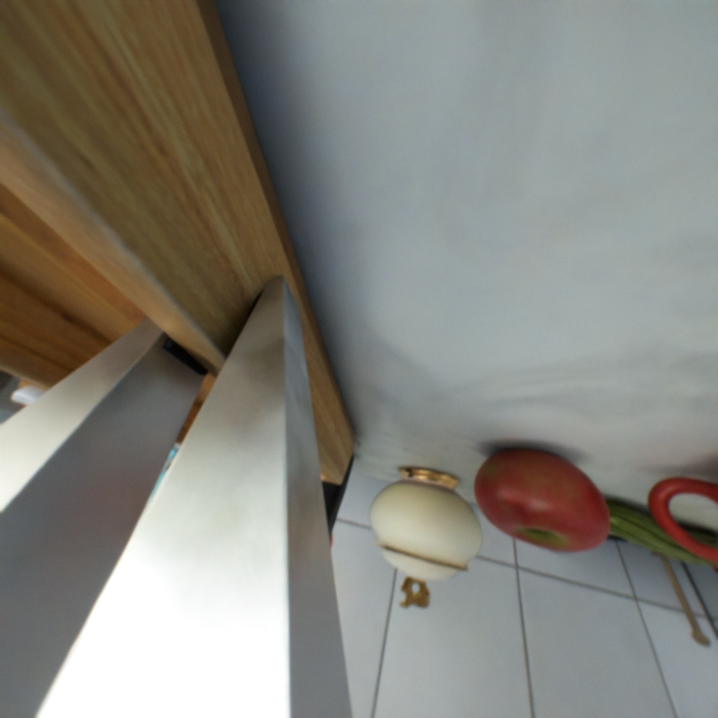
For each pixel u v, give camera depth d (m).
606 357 0.095
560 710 0.337
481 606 0.397
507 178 0.057
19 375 0.128
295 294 0.086
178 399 0.059
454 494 0.276
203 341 0.054
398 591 0.395
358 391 0.166
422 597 0.239
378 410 0.185
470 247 0.072
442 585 0.408
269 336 0.052
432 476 0.291
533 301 0.082
